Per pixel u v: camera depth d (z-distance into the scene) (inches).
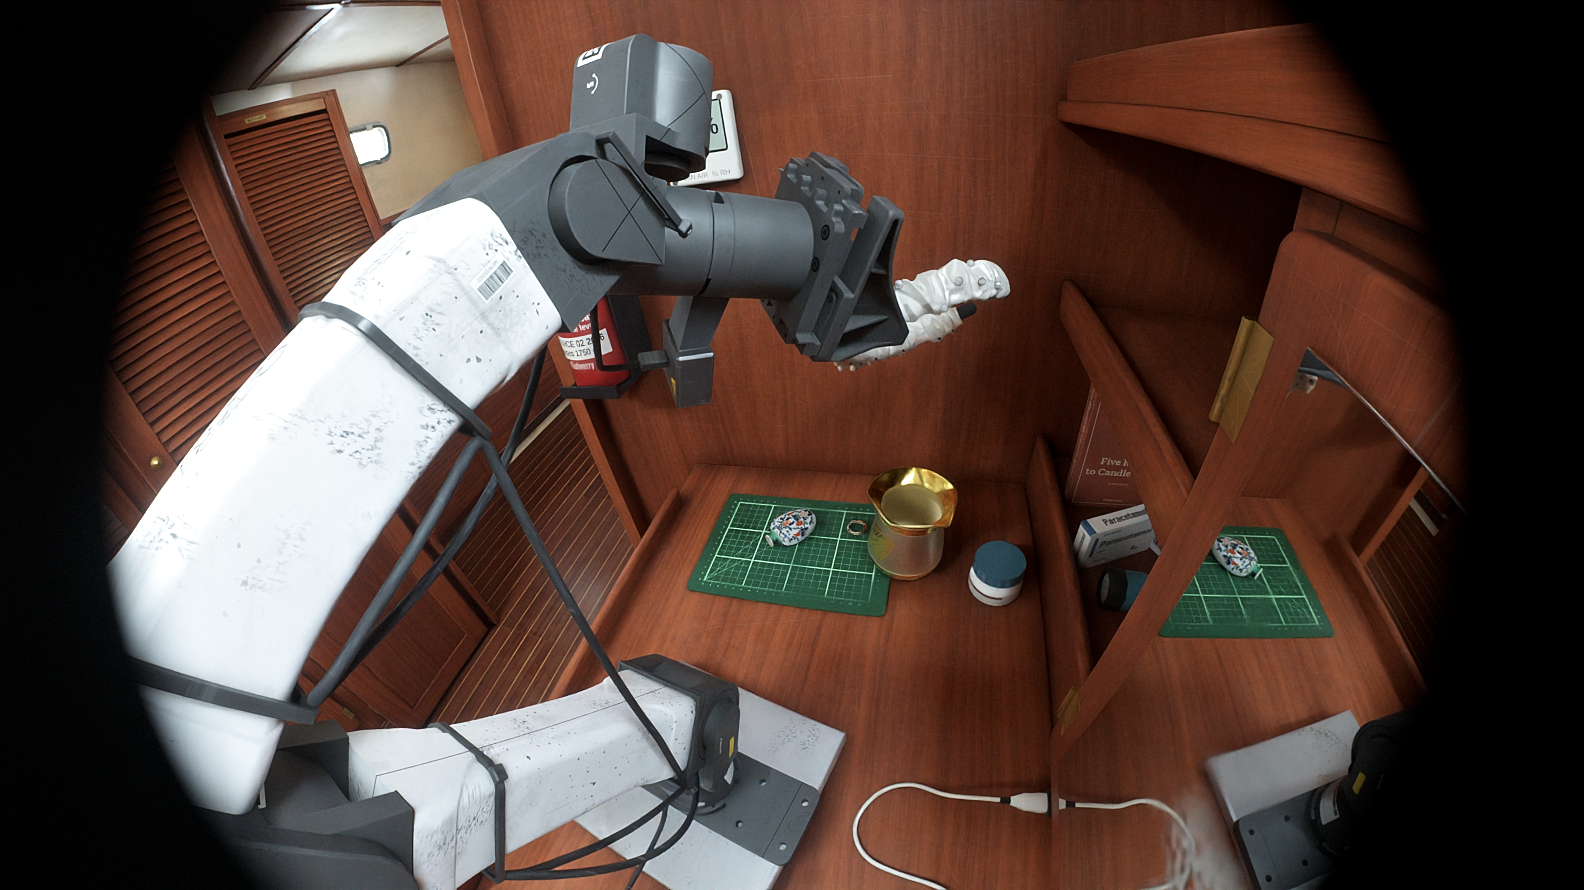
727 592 22.90
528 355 6.13
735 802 14.53
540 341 6.19
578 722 9.01
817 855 13.72
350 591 41.40
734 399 27.68
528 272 5.76
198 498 3.02
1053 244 18.43
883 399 25.28
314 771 4.75
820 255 9.83
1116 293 18.80
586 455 91.15
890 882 12.73
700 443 30.41
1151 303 18.53
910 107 16.73
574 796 8.28
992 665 18.26
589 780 8.66
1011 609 20.13
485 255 5.15
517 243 5.51
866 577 22.57
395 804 4.75
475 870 5.94
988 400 23.72
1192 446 11.70
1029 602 20.24
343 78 55.34
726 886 12.67
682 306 11.06
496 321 5.56
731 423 28.81
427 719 49.94
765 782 15.32
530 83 18.94
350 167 52.01
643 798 15.15
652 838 14.02
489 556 72.18
